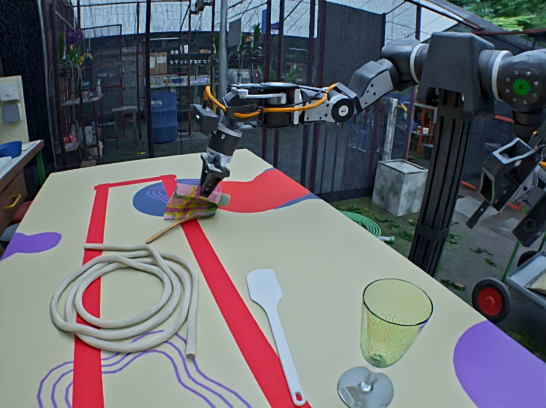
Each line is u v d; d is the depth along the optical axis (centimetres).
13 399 26.6
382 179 276.8
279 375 34.5
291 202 80.2
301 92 63.4
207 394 31.5
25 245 55.7
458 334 39.2
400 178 256.5
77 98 169.9
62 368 31.4
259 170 102.9
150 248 53.9
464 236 236.9
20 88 120.7
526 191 32.0
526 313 148.9
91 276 47.3
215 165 61.7
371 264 56.0
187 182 91.2
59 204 75.1
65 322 36.5
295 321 42.9
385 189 275.3
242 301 46.3
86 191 83.7
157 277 50.4
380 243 62.9
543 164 35.2
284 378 34.1
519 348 35.3
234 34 180.0
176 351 36.9
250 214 73.2
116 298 44.8
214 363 35.7
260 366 35.6
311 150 258.9
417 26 253.8
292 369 34.7
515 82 42.5
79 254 54.7
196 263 54.7
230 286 49.4
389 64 64.5
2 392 27.1
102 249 56.3
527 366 32.4
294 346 38.7
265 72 242.0
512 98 44.5
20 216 151.0
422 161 449.3
